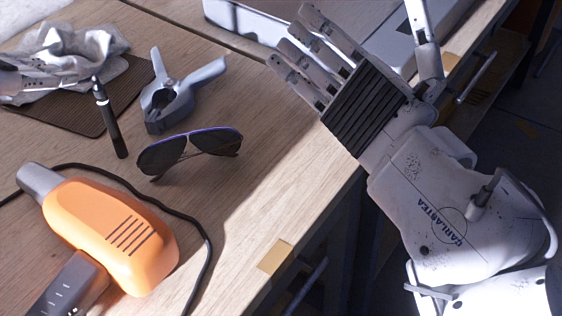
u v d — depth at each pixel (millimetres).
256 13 924
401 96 468
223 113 846
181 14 1027
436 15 906
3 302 644
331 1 931
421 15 468
